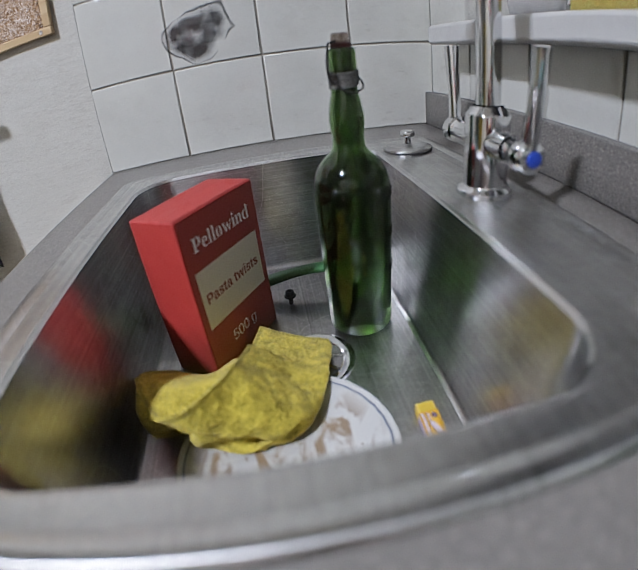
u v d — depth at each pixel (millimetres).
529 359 248
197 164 605
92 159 639
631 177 289
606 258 246
